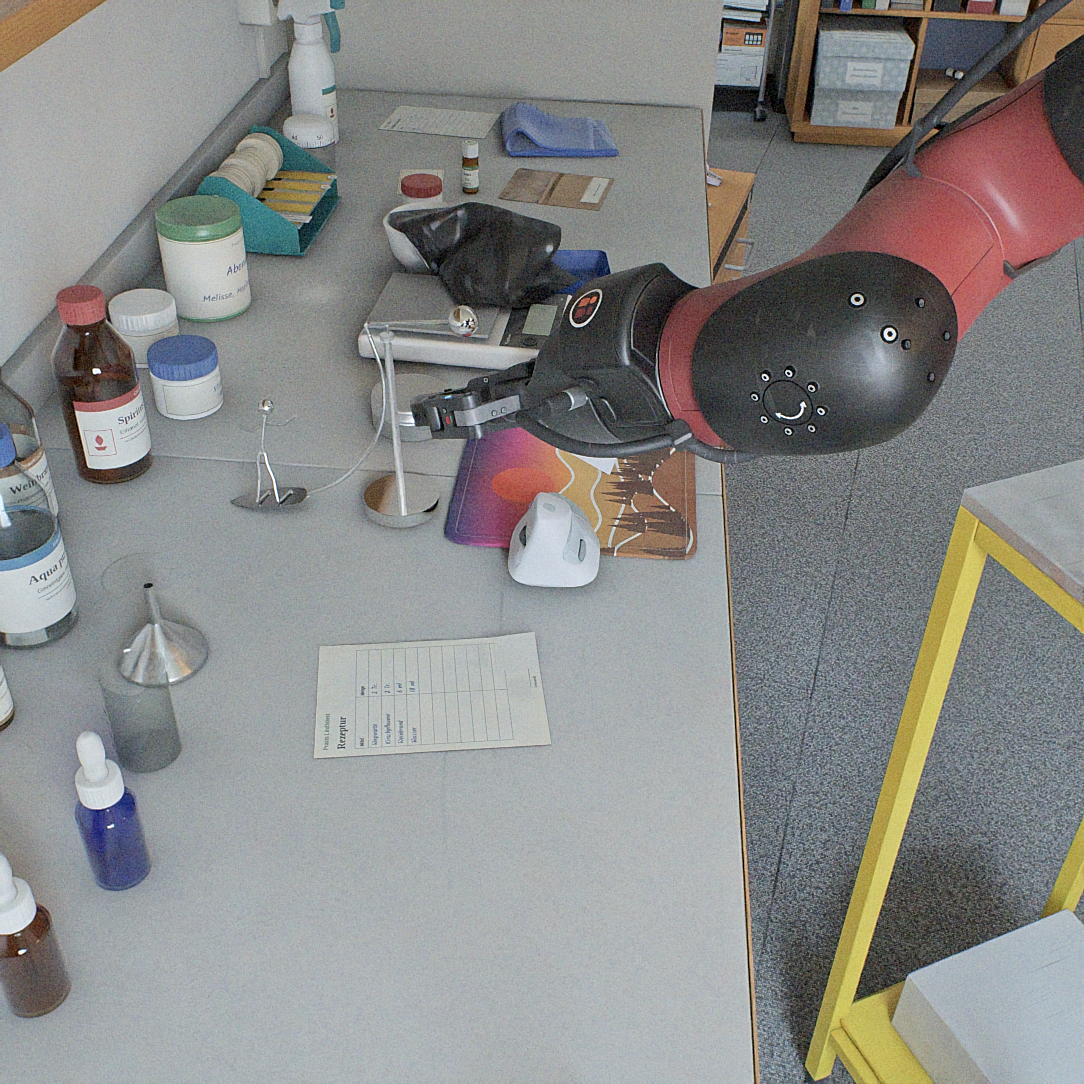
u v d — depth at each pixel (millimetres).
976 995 1397
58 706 807
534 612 895
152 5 1330
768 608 2330
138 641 827
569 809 748
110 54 1234
